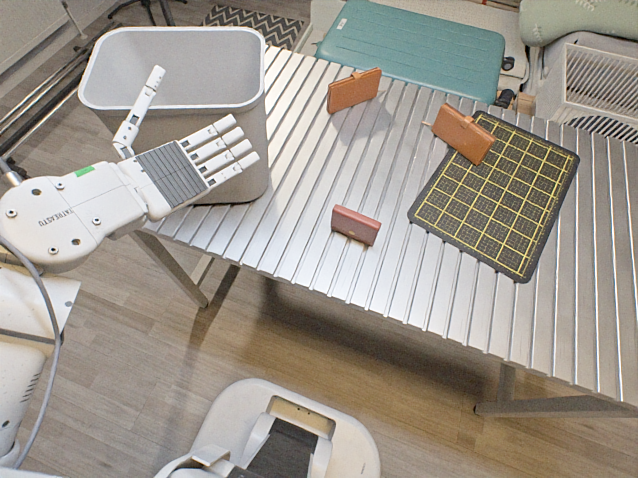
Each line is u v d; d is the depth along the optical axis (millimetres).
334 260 747
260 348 1425
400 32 1296
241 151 484
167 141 599
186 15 2500
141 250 1615
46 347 309
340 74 1035
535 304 716
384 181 852
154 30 619
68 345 1406
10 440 307
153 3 2557
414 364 1416
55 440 1250
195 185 443
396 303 706
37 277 276
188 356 1401
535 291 733
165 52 656
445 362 1424
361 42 1259
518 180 864
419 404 1347
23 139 1753
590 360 665
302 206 809
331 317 1496
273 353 1418
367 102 983
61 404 1305
